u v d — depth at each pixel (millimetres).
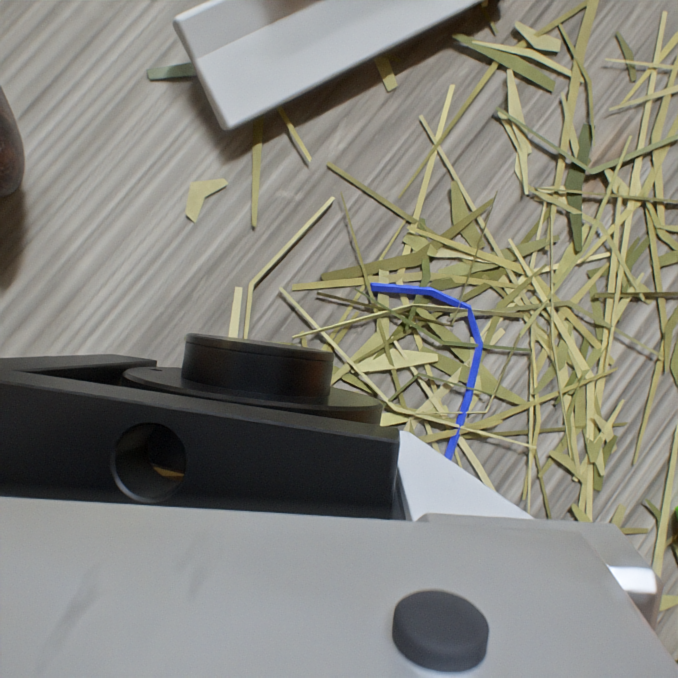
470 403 196
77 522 51
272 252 180
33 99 162
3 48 160
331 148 183
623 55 206
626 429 213
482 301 197
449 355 195
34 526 50
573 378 206
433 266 193
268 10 164
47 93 163
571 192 201
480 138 195
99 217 168
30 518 51
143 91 169
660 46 209
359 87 184
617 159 205
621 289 210
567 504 208
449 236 192
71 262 166
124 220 169
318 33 170
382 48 176
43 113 163
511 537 53
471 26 192
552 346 202
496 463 201
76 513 52
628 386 212
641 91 209
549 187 201
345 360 187
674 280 215
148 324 172
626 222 208
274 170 179
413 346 192
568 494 208
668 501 217
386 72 185
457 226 192
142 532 50
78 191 166
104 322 169
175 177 172
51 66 163
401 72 187
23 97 162
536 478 205
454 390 196
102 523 51
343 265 185
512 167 198
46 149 164
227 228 176
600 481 210
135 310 171
